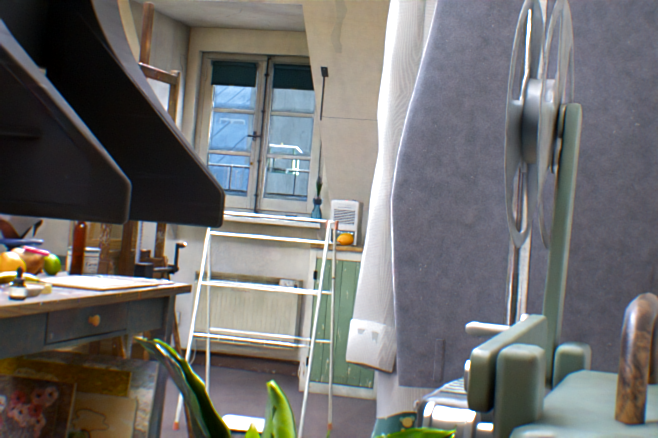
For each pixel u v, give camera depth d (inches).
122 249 177.18
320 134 295.56
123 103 15.86
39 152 13.42
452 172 53.17
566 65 33.60
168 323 154.81
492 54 53.26
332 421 230.24
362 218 277.11
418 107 53.95
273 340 286.26
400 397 56.45
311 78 297.10
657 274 49.53
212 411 15.55
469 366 20.63
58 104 13.36
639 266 49.57
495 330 27.58
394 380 56.70
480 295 52.28
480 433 22.30
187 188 15.27
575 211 50.33
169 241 299.73
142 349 288.81
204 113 303.17
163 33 287.24
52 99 13.37
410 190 53.62
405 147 53.91
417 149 53.65
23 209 13.28
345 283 264.99
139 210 15.56
